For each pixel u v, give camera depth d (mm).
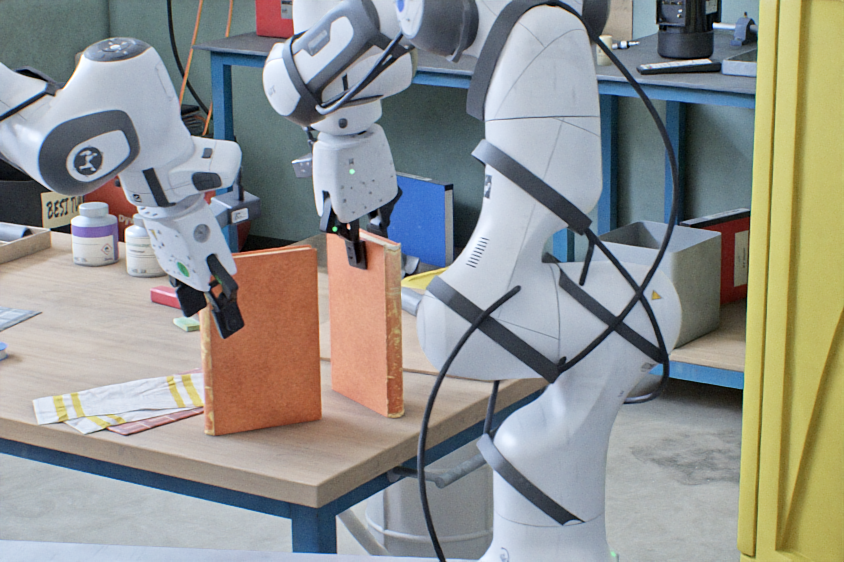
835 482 4044
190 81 6566
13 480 4869
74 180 2263
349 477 2551
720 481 4848
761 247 4030
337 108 2310
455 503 3696
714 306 5334
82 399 2777
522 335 2060
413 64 2522
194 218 2373
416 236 6005
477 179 6119
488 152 2077
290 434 2665
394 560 2401
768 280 4034
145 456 2623
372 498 3763
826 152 3893
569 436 2094
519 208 2062
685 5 5171
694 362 5140
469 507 3708
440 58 5522
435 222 5940
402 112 6196
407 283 3694
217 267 2397
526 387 2895
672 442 5102
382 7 2315
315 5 2547
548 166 2056
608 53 2124
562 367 2071
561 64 2059
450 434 2740
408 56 2511
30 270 3431
